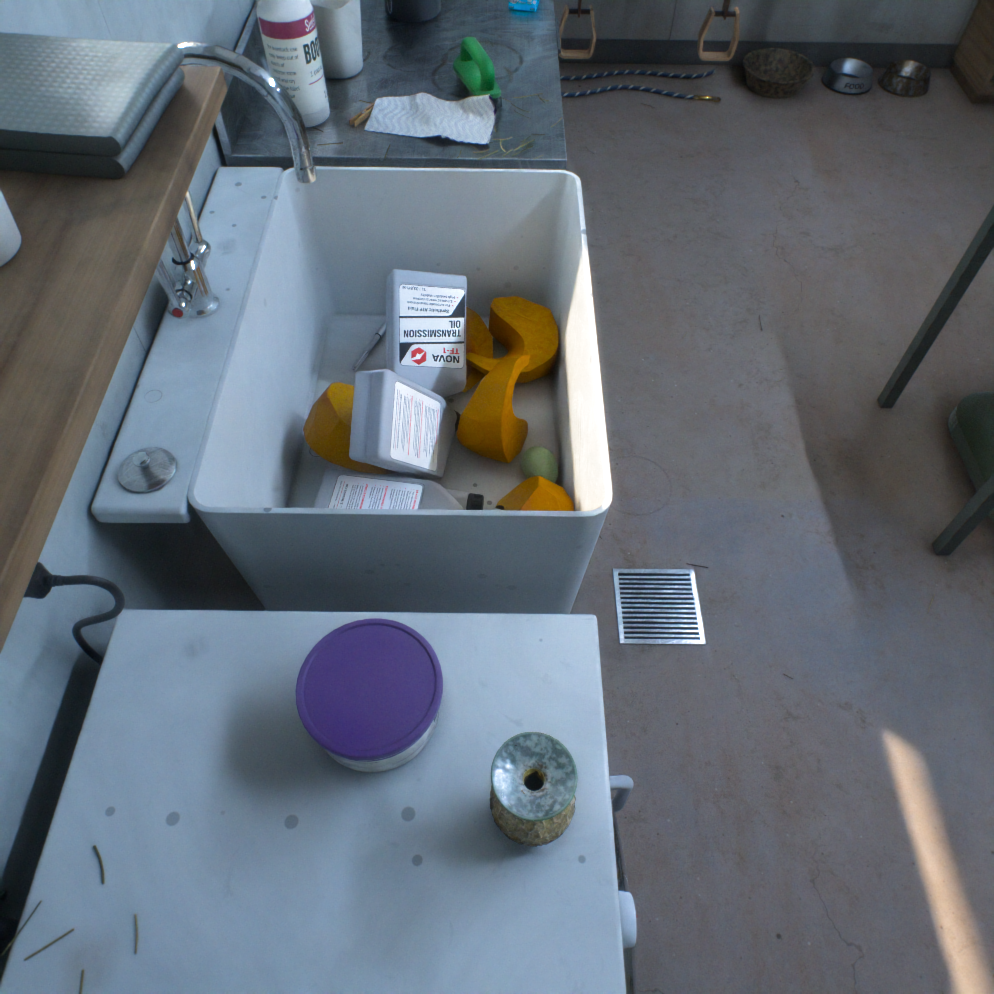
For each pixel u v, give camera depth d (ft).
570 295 4.334
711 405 7.339
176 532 3.892
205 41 4.204
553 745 2.277
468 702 2.735
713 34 10.846
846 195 9.345
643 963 4.691
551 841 2.352
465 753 2.631
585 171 9.576
